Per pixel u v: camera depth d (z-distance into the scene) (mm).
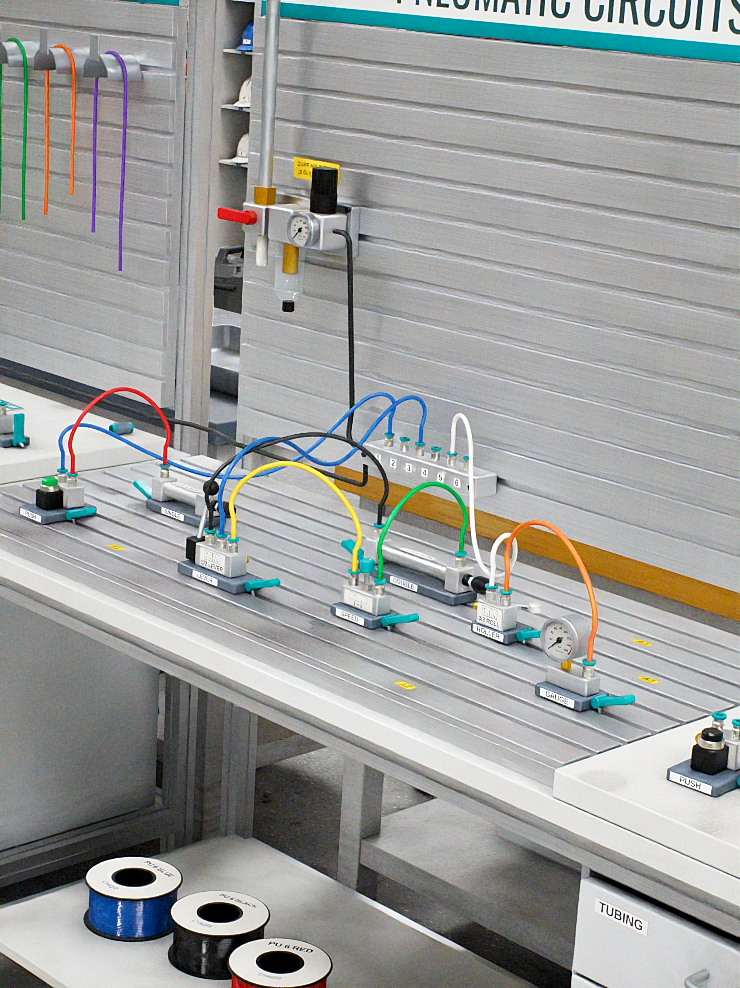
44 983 3372
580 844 2148
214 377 3773
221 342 4157
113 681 3514
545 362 2806
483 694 2327
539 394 2822
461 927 3652
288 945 2978
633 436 2712
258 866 3387
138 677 3551
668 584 2862
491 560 2505
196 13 3287
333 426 2992
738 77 2514
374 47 2959
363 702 2358
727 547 2638
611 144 2671
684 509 2668
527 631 2502
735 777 2099
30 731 3414
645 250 2655
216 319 4482
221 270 8407
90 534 2846
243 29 9823
